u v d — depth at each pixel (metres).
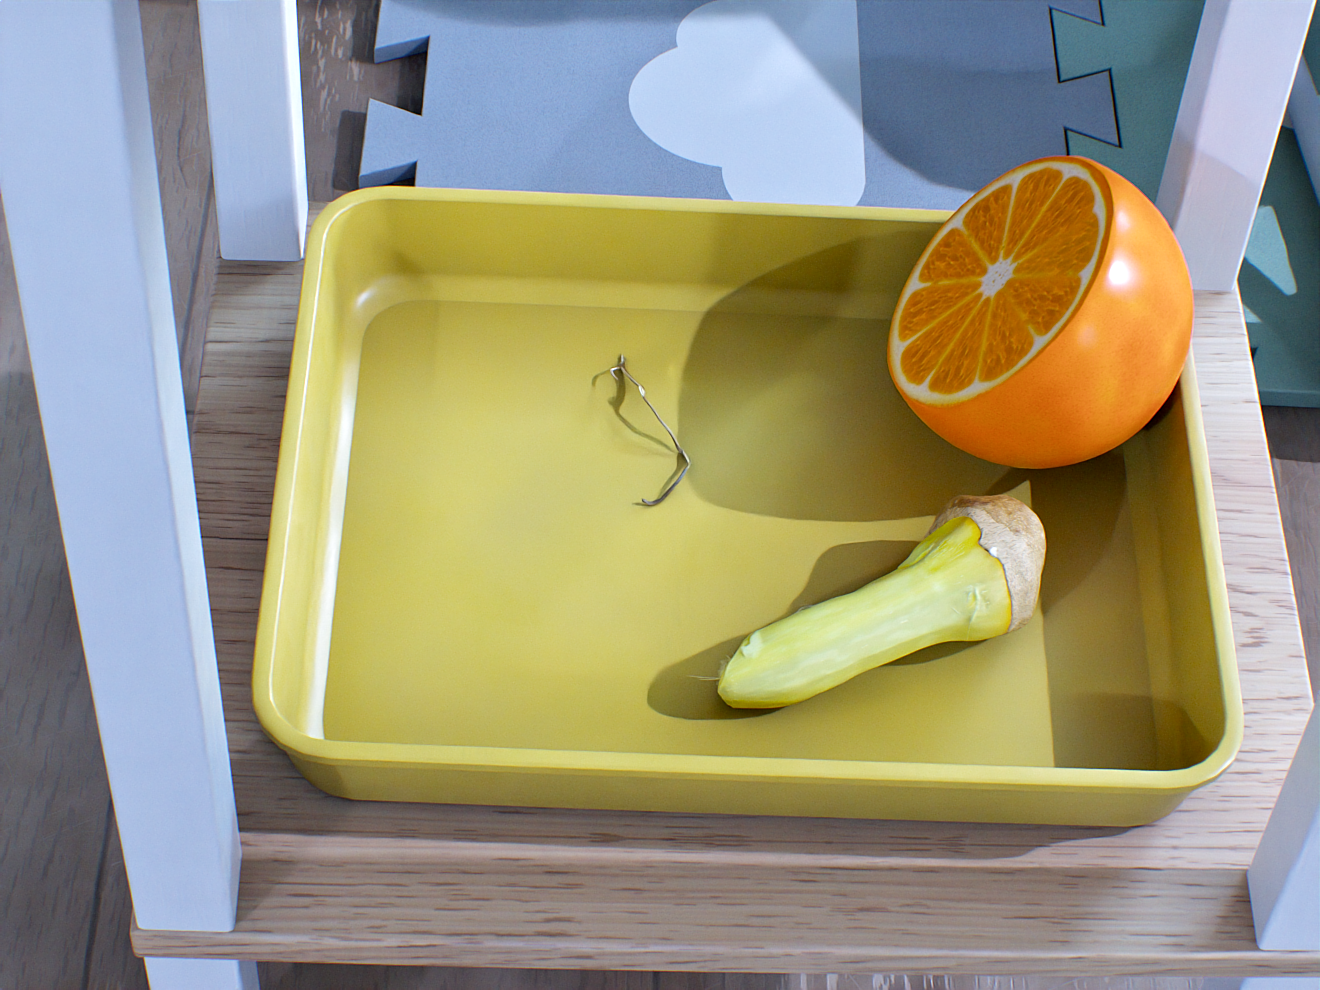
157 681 0.700
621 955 0.802
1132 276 0.848
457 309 0.946
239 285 0.953
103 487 0.641
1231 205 0.944
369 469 0.900
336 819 0.821
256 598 0.870
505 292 0.950
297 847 0.814
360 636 0.858
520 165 1.181
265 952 0.800
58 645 1.025
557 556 0.882
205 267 1.148
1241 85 0.902
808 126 1.205
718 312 0.951
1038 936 0.809
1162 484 0.898
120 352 0.606
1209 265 0.967
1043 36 1.251
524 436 0.912
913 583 0.844
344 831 0.818
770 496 0.902
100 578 0.667
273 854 0.812
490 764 0.789
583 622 0.866
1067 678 0.862
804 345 0.944
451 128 1.193
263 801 0.823
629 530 0.890
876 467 0.912
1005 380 0.850
